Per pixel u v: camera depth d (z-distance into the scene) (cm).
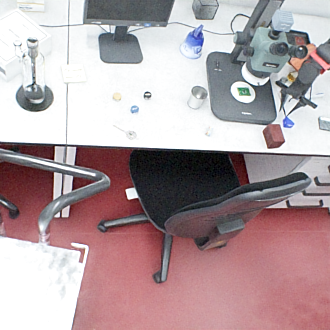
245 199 114.5
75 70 148.9
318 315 208.1
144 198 165.1
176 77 159.5
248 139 153.6
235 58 162.7
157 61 161.0
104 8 138.2
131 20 145.2
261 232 222.5
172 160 175.6
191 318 192.8
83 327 180.3
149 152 174.9
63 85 145.5
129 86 152.2
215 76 160.1
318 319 207.2
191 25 174.9
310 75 139.5
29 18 144.3
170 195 167.7
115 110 145.8
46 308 96.2
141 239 205.0
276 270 214.2
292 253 221.0
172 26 172.0
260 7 142.7
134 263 198.6
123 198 213.0
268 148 153.1
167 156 176.0
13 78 141.9
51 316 95.7
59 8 162.0
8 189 201.0
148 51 162.4
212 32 174.9
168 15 146.5
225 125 154.2
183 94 156.4
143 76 155.9
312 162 174.8
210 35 174.8
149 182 168.3
